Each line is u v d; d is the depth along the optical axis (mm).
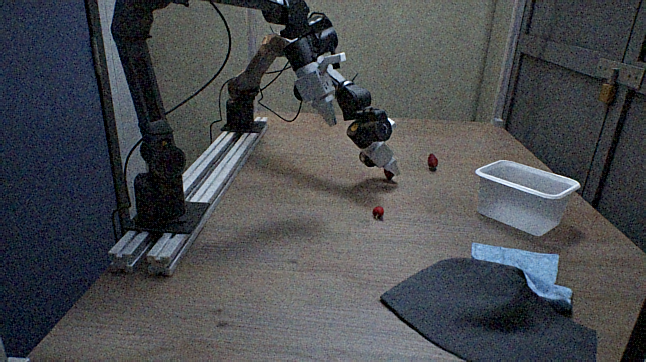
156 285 747
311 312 697
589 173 1306
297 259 834
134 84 744
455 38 2529
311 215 1001
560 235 954
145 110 765
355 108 1067
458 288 734
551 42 1618
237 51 2667
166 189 830
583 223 1010
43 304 1112
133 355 604
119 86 1403
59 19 1101
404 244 897
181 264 806
